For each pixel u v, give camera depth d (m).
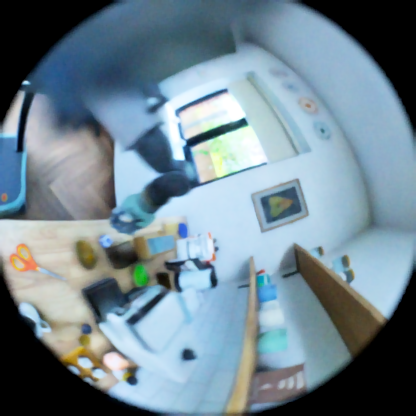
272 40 0.664
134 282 0.432
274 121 1.000
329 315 0.220
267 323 0.303
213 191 1.050
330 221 0.736
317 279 0.392
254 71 0.997
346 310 0.135
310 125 0.813
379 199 0.420
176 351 0.165
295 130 0.945
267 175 0.930
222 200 1.024
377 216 0.453
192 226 1.085
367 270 0.256
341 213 0.701
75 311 0.150
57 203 0.651
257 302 0.451
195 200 1.091
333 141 0.736
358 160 0.609
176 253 0.803
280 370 0.078
